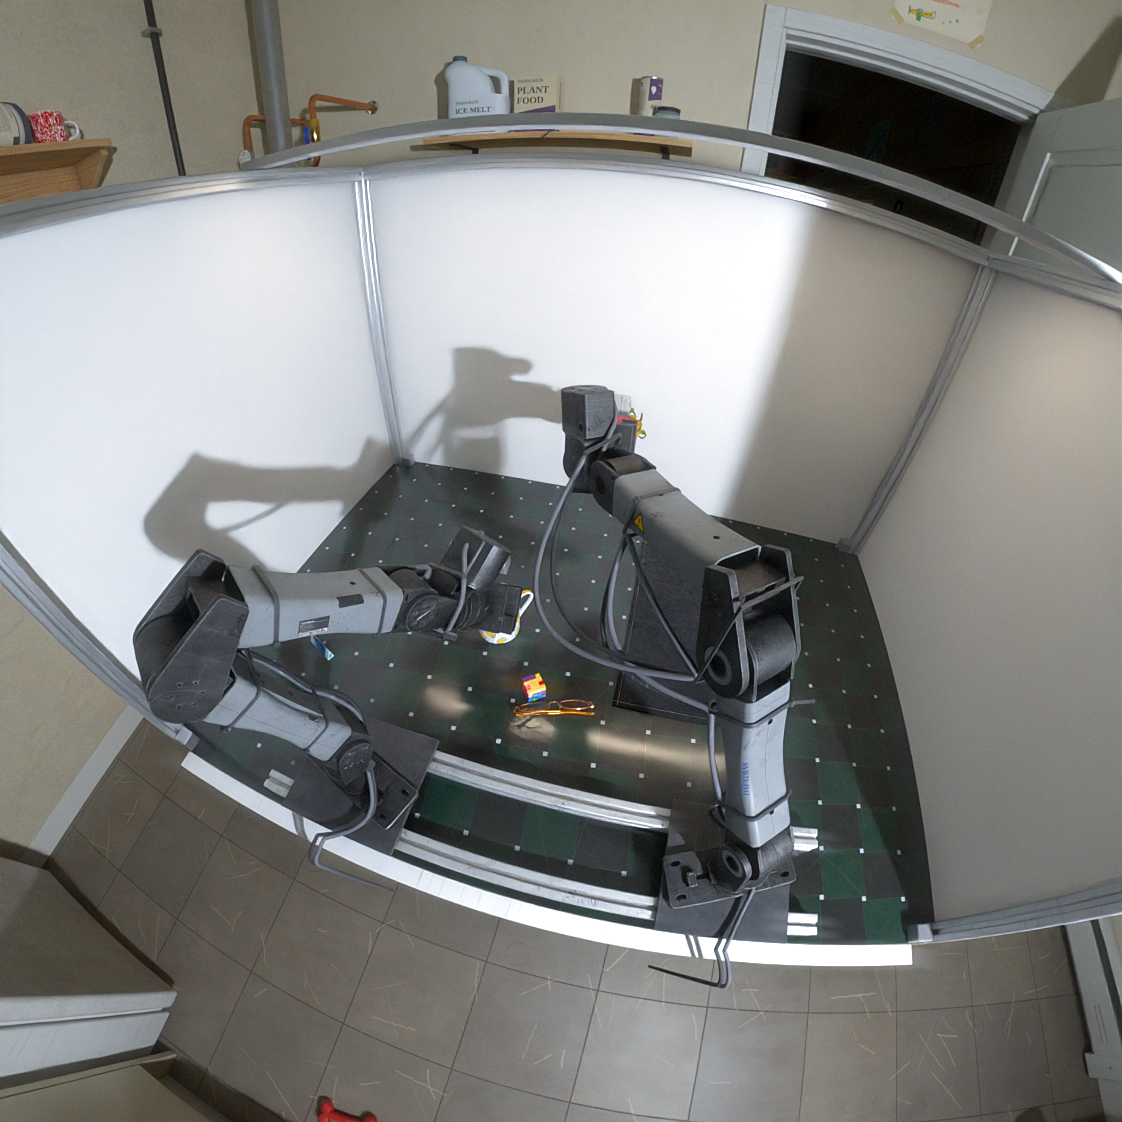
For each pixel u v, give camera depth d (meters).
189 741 0.581
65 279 0.298
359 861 0.518
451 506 1.098
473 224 0.765
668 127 0.367
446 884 0.510
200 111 0.823
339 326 0.844
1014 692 0.445
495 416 1.084
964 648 0.578
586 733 0.692
